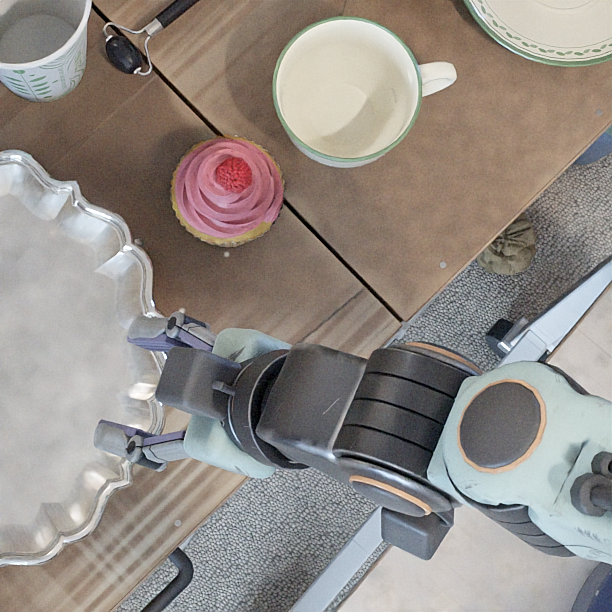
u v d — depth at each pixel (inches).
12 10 36.95
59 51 33.23
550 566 37.74
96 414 35.78
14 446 35.59
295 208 37.38
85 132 37.42
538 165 37.77
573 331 38.65
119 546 35.98
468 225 37.47
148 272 35.86
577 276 67.21
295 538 65.02
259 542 64.94
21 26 37.51
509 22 37.72
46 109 37.47
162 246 37.08
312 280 37.11
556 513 18.65
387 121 37.09
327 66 37.20
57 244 36.34
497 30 37.49
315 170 37.52
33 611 35.68
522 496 18.90
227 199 34.82
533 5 38.09
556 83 38.10
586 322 38.69
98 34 37.80
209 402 24.06
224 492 36.27
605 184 67.88
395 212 37.44
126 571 35.90
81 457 35.62
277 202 36.01
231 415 24.23
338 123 37.41
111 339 36.06
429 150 37.71
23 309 36.07
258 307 36.96
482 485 19.23
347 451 20.95
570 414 18.98
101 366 35.95
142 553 35.98
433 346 21.35
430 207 37.50
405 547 25.83
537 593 37.63
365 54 36.94
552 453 18.86
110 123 37.48
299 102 37.12
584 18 38.07
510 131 37.87
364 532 57.27
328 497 65.34
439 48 38.11
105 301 36.18
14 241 36.31
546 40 37.70
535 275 67.14
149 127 37.51
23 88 35.80
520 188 37.66
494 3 37.80
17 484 35.47
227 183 34.41
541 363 19.77
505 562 37.71
